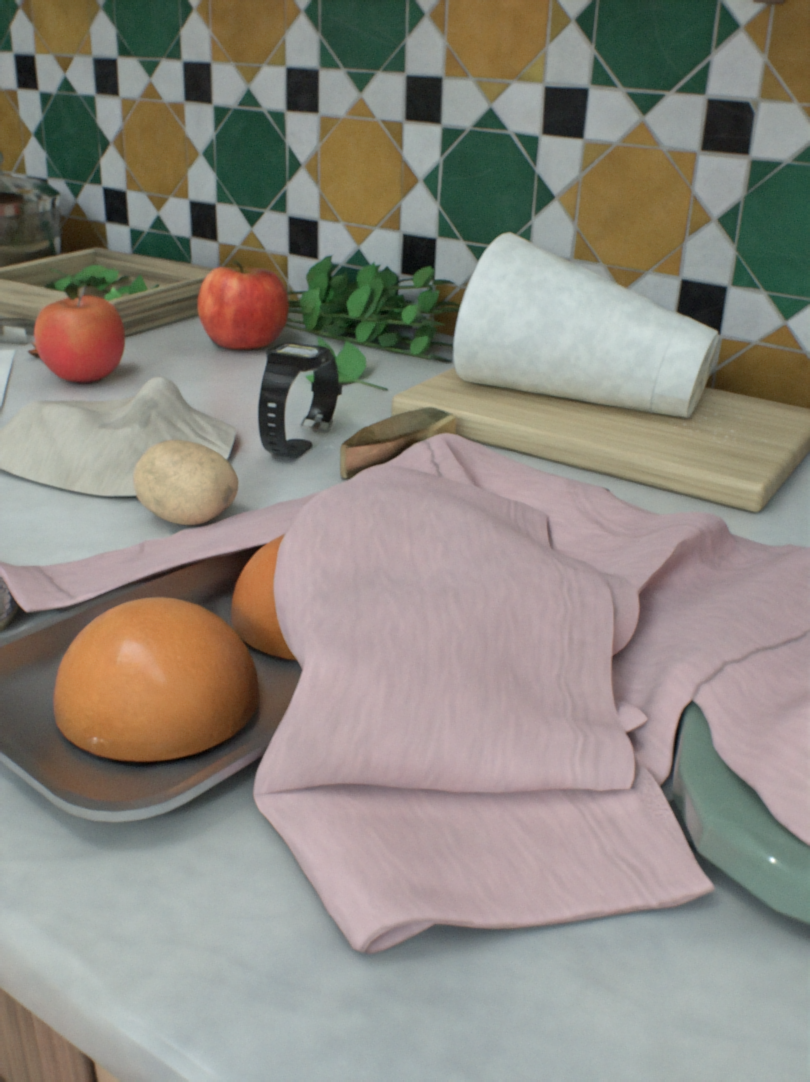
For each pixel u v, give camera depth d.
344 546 0.409
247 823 0.344
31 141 1.076
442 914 0.296
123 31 0.951
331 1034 0.273
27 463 0.584
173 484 0.515
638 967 0.295
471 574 0.397
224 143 0.930
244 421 0.677
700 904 0.317
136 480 0.524
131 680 0.361
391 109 0.822
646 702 0.390
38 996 0.299
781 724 0.332
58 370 0.718
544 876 0.319
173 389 0.627
